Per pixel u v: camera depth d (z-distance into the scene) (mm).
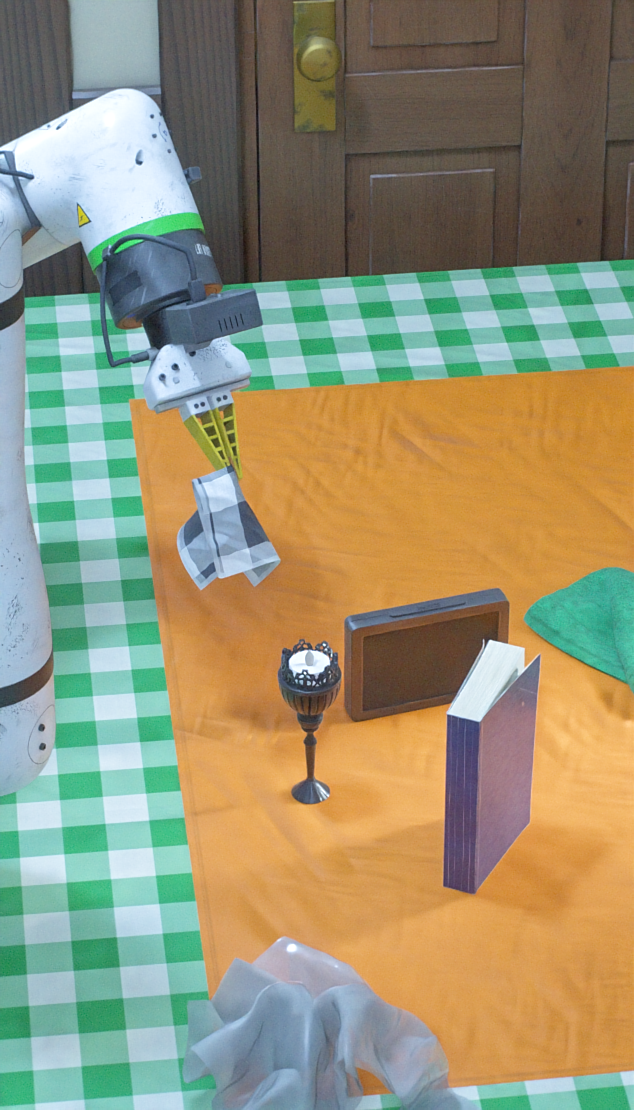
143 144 2520
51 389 3173
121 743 2640
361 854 2505
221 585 2851
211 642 2771
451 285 3366
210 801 2568
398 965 2385
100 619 2805
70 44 3300
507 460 3042
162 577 2864
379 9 3322
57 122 2550
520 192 3464
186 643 2769
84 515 2960
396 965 2385
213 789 2582
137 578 2864
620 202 3492
